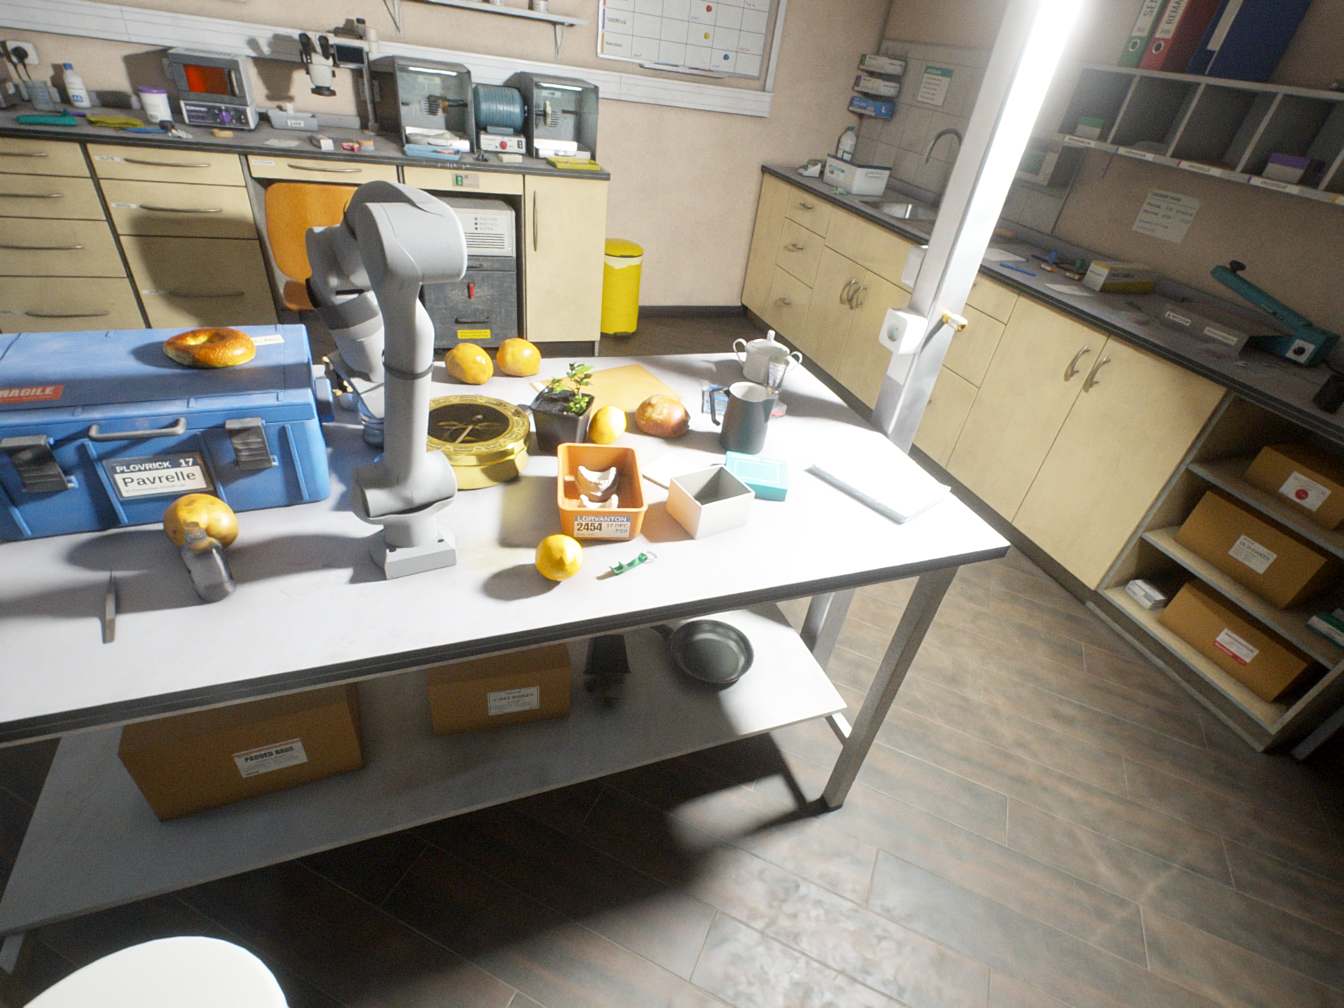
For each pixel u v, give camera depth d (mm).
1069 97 2487
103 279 2609
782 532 1053
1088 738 1912
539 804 1537
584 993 1252
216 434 843
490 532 958
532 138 3042
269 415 857
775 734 1780
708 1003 1266
